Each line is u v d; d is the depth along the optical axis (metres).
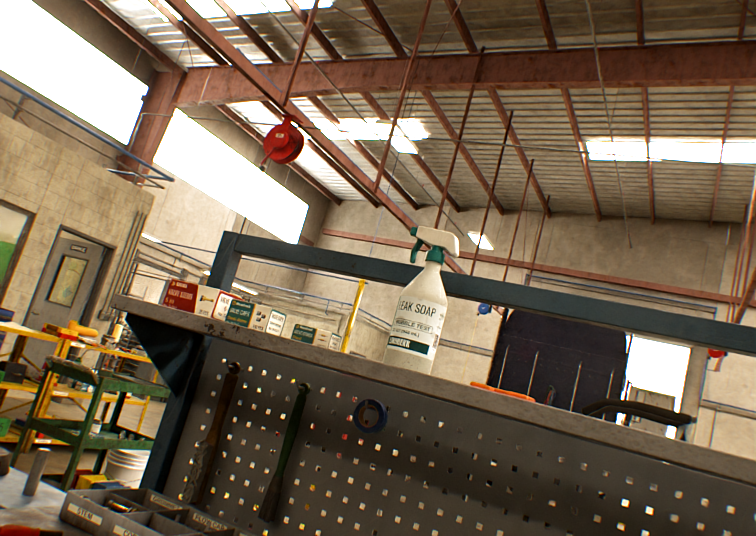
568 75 11.745
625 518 1.108
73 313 8.778
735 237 18.421
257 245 1.537
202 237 18.432
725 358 17.649
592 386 12.342
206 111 17.790
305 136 18.590
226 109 17.729
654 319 1.155
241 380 1.480
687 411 17.634
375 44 13.398
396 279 1.372
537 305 1.242
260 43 13.934
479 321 20.584
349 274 1.434
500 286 1.281
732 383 17.416
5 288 7.636
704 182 16.443
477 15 11.734
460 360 20.458
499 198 20.471
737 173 15.612
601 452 1.152
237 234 1.566
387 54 13.634
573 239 20.182
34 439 5.426
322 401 1.388
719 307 18.064
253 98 14.522
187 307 1.335
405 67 13.181
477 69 12.485
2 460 1.552
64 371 3.986
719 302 18.100
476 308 20.744
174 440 1.483
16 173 7.508
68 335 5.799
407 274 1.366
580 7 10.962
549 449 1.186
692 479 1.087
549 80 11.861
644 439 0.877
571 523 1.138
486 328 20.432
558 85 11.781
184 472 1.468
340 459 1.335
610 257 19.593
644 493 1.108
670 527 1.079
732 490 1.061
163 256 17.227
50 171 7.883
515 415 0.951
